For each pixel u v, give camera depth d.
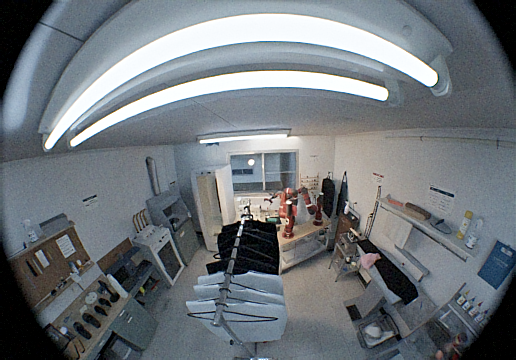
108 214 1.040
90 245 0.654
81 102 0.084
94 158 0.880
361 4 0.058
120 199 1.289
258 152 2.809
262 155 2.787
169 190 2.554
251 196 2.961
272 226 1.175
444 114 0.289
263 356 0.647
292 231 2.150
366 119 0.840
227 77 0.202
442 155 0.531
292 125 1.382
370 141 1.574
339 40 0.086
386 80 0.214
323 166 2.800
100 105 0.170
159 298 1.211
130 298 0.626
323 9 0.081
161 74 0.177
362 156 1.799
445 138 0.466
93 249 0.678
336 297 1.333
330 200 2.384
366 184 1.724
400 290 0.548
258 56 0.194
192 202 2.994
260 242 1.022
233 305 0.402
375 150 1.488
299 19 0.075
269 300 0.488
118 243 1.092
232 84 0.209
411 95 0.283
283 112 0.817
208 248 2.515
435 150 0.602
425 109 0.342
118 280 0.742
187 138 1.885
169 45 0.082
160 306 1.081
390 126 0.953
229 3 0.078
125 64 0.080
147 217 1.807
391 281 0.681
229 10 0.087
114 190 1.197
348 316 0.973
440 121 0.397
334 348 0.606
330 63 0.210
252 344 0.804
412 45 0.076
